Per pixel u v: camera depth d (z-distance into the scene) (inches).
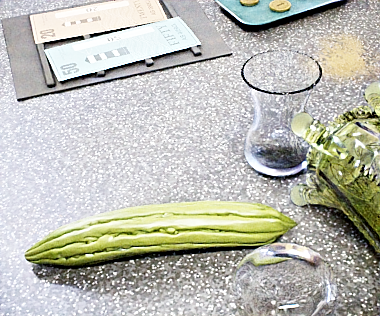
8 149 24.25
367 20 29.54
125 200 21.92
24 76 27.55
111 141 24.25
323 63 27.21
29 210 21.83
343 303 18.39
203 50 28.25
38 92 26.63
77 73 27.13
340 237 20.19
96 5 31.34
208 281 19.23
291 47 28.25
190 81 26.80
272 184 22.08
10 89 27.12
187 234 19.05
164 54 28.19
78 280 19.53
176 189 22.17
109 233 19.08
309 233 20.38
